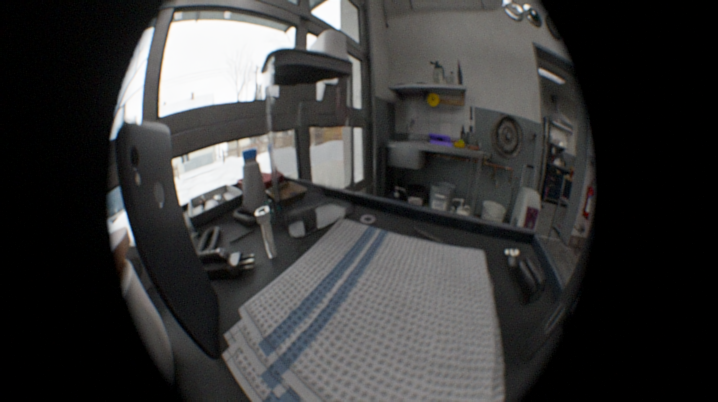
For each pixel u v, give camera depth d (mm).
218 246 170
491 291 87
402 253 156
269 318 88
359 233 194
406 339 75
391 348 72
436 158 1710
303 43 628
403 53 1565
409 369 57
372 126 1356
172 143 245
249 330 74
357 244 176
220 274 118
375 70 1427
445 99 1318
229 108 419
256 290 121
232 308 94
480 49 976
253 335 72
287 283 123
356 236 190
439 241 177
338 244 177
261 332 76
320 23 677
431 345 67
